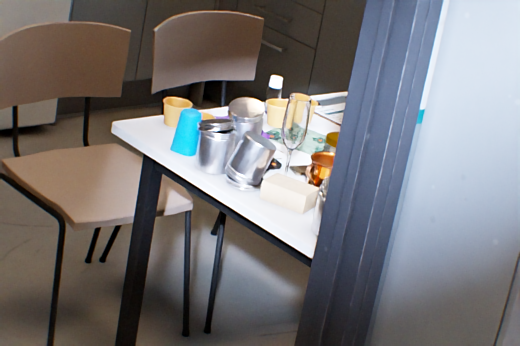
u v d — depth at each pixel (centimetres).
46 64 386.3
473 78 254.5
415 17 251.4
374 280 274.5
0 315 389.5
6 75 374.6
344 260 272.5
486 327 259.4
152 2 541.9
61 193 365.8
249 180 312.0
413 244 270.7
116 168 387.7
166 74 414.5
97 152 396.7
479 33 252.1
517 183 249.9
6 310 392.9
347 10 519.4
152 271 433.1
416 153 267.2
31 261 424.2
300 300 432.8
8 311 392.5
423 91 261.2
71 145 517.4
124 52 398.8
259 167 311.5
